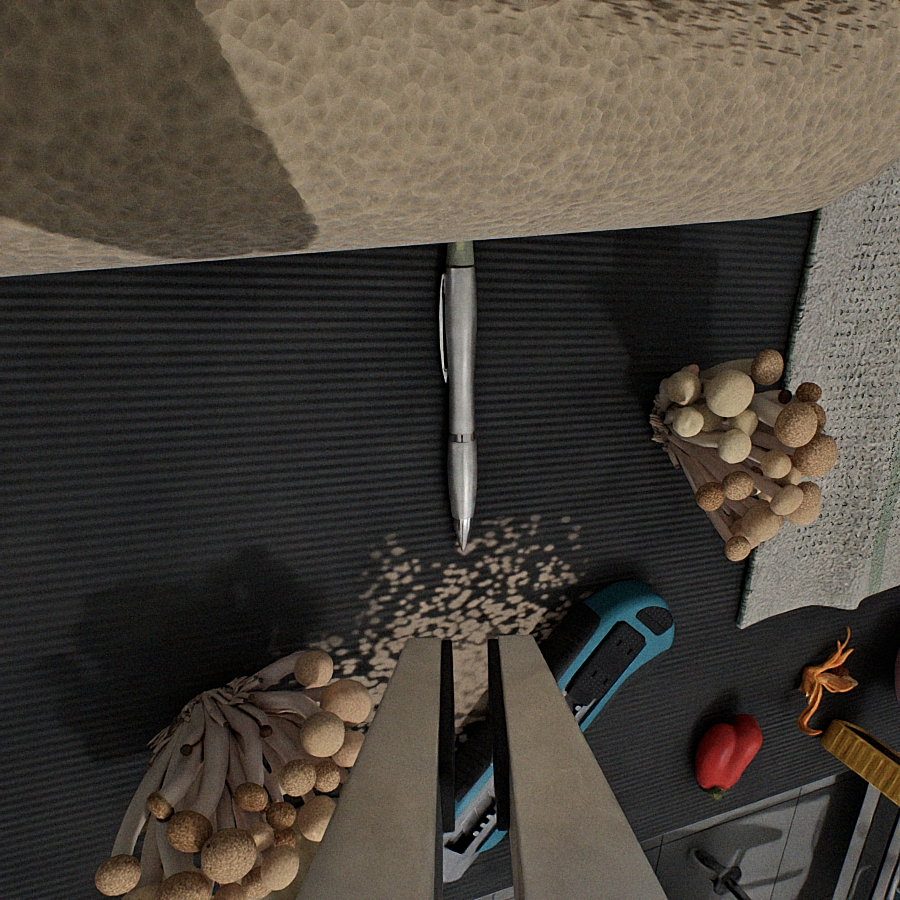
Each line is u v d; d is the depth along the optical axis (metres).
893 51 0.199
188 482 0.289
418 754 0.113
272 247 0.189
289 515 0.311
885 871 1.639
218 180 0.158
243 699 0.300
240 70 0.141
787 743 0.521
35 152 0.138
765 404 0.307
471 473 0.325
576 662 0.378
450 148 0.170
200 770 0.298
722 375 0.294
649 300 0.348
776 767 0.526
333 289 0.287
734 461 0.299
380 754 0.113
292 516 0.312
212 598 0.310
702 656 0.452
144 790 0.286
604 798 0.103
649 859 1.586
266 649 0.328
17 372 0.253
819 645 0.497
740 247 0.359
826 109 0.204
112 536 0.285
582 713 0.394
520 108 0.169
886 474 0.437
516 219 0.207
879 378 0.419
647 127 0.186
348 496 0.319
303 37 0.142
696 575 0.425
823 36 0.188
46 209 0.150
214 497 0.296
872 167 0.234
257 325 0.280
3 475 0.262
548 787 0.105
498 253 0.309
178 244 0.176
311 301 0.285
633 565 0.402
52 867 0.322
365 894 0.090
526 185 0.190
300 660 0.298
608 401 0.358
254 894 0.274
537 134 0.176
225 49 0.138
